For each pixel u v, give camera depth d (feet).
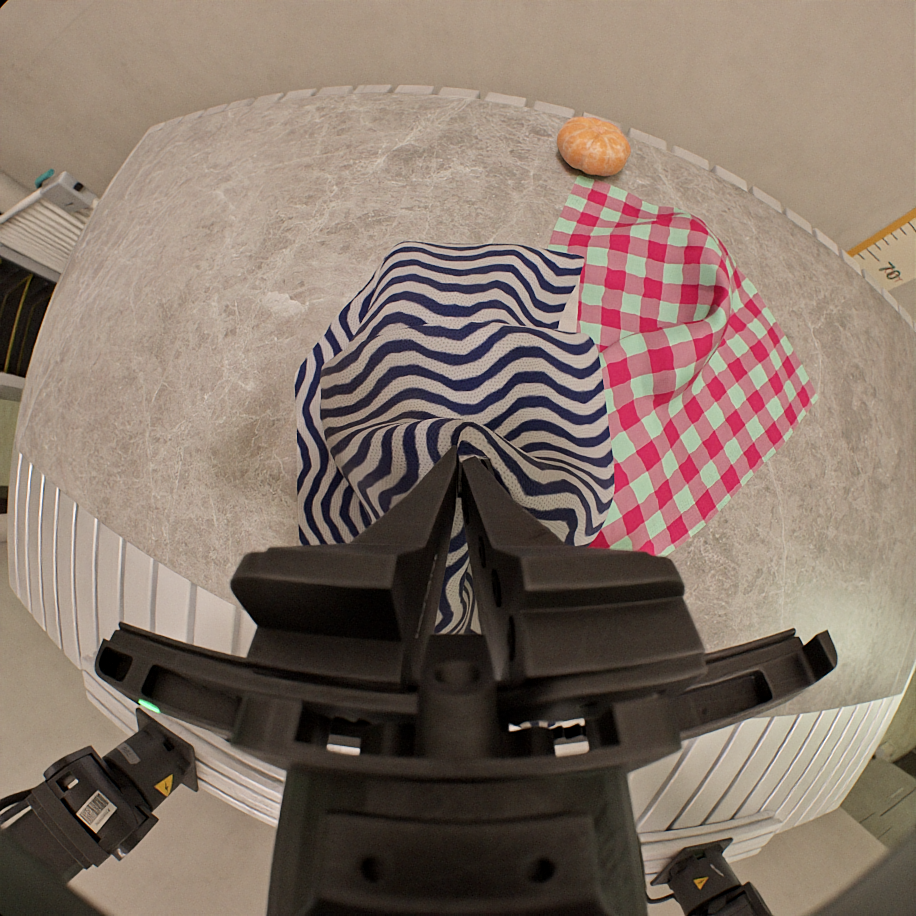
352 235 0.768
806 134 0.623
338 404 0.599
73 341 0.790
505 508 0.287
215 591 0.737
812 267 0.738
